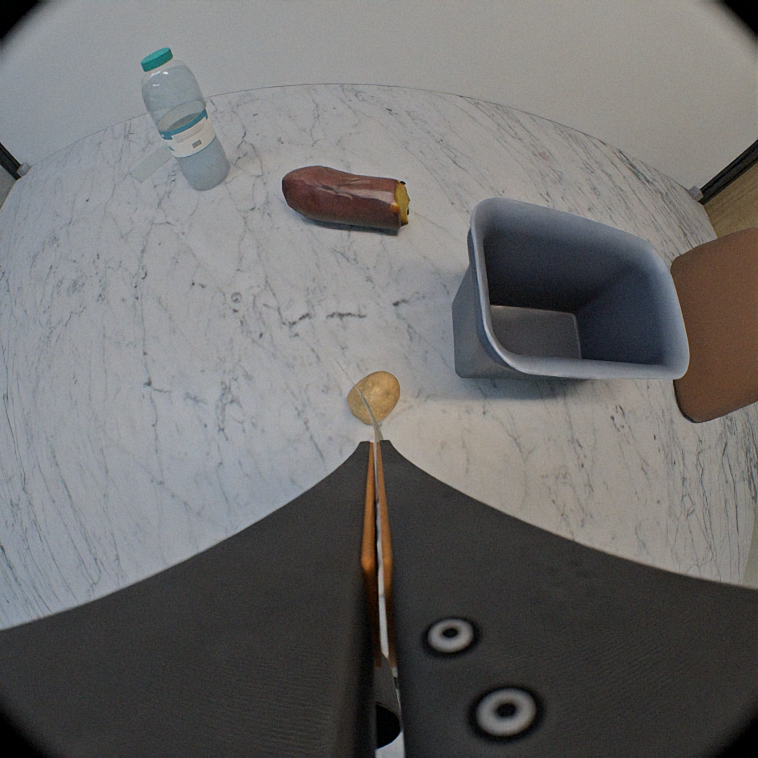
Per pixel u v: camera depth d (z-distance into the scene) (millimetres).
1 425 251
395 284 330
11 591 193
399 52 337
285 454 290
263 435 291
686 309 323
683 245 406
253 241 329
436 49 325
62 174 340
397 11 257
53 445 261
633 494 306
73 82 215
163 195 336
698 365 290
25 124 225
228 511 274
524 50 294
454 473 298
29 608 195
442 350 320
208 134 266
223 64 323
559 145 413
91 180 338
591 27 204
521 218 206
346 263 331
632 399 329
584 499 301
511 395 317
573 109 387
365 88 403
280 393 300
